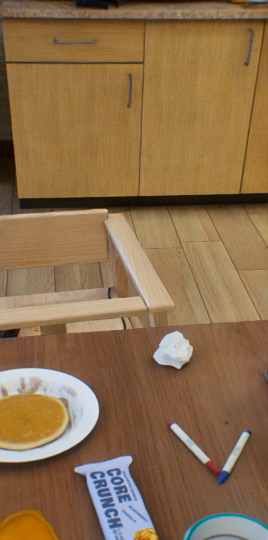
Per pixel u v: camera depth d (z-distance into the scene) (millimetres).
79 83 2608
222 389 926
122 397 907
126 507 738
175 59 2592
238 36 2567
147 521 723
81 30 2498
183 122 2740
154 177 2871
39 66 2557
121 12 2448
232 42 2577
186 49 2574
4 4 2475
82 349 995
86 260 1480
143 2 2590
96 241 1456
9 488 776
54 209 3000
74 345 1003
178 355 946
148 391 919
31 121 2676
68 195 2881
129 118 2708
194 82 2650
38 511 750
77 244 1451
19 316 1119
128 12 2450
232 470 805
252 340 1024
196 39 2557
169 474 797
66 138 2731
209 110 2722
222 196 3062
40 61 2547
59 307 1144
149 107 2690
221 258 2655
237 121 2762
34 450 807
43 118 2674
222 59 2610
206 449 832
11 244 1417
